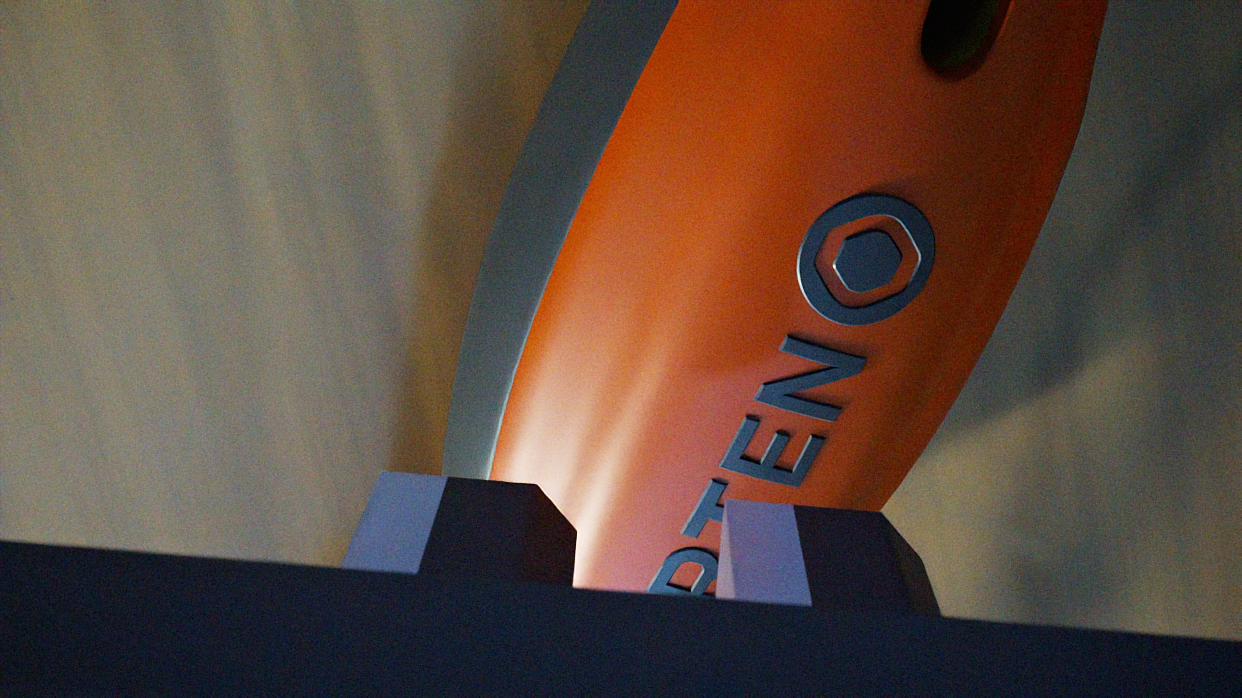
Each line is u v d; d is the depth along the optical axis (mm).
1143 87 198
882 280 169
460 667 80
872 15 164
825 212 167
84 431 193
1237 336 207
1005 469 208
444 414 198
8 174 184
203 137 186
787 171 166
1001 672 83
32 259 187
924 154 167
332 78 186
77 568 85
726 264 168
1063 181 199
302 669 79
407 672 80
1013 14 166
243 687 78
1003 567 212
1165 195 201
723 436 172
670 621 84
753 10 166
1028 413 207
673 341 170
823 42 165
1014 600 213
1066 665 84
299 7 184
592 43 173
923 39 170
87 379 191
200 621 82
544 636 83
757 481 174
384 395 196
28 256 187
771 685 81
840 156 166
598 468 174
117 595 83
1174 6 195
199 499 197
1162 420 209
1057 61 169
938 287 171
